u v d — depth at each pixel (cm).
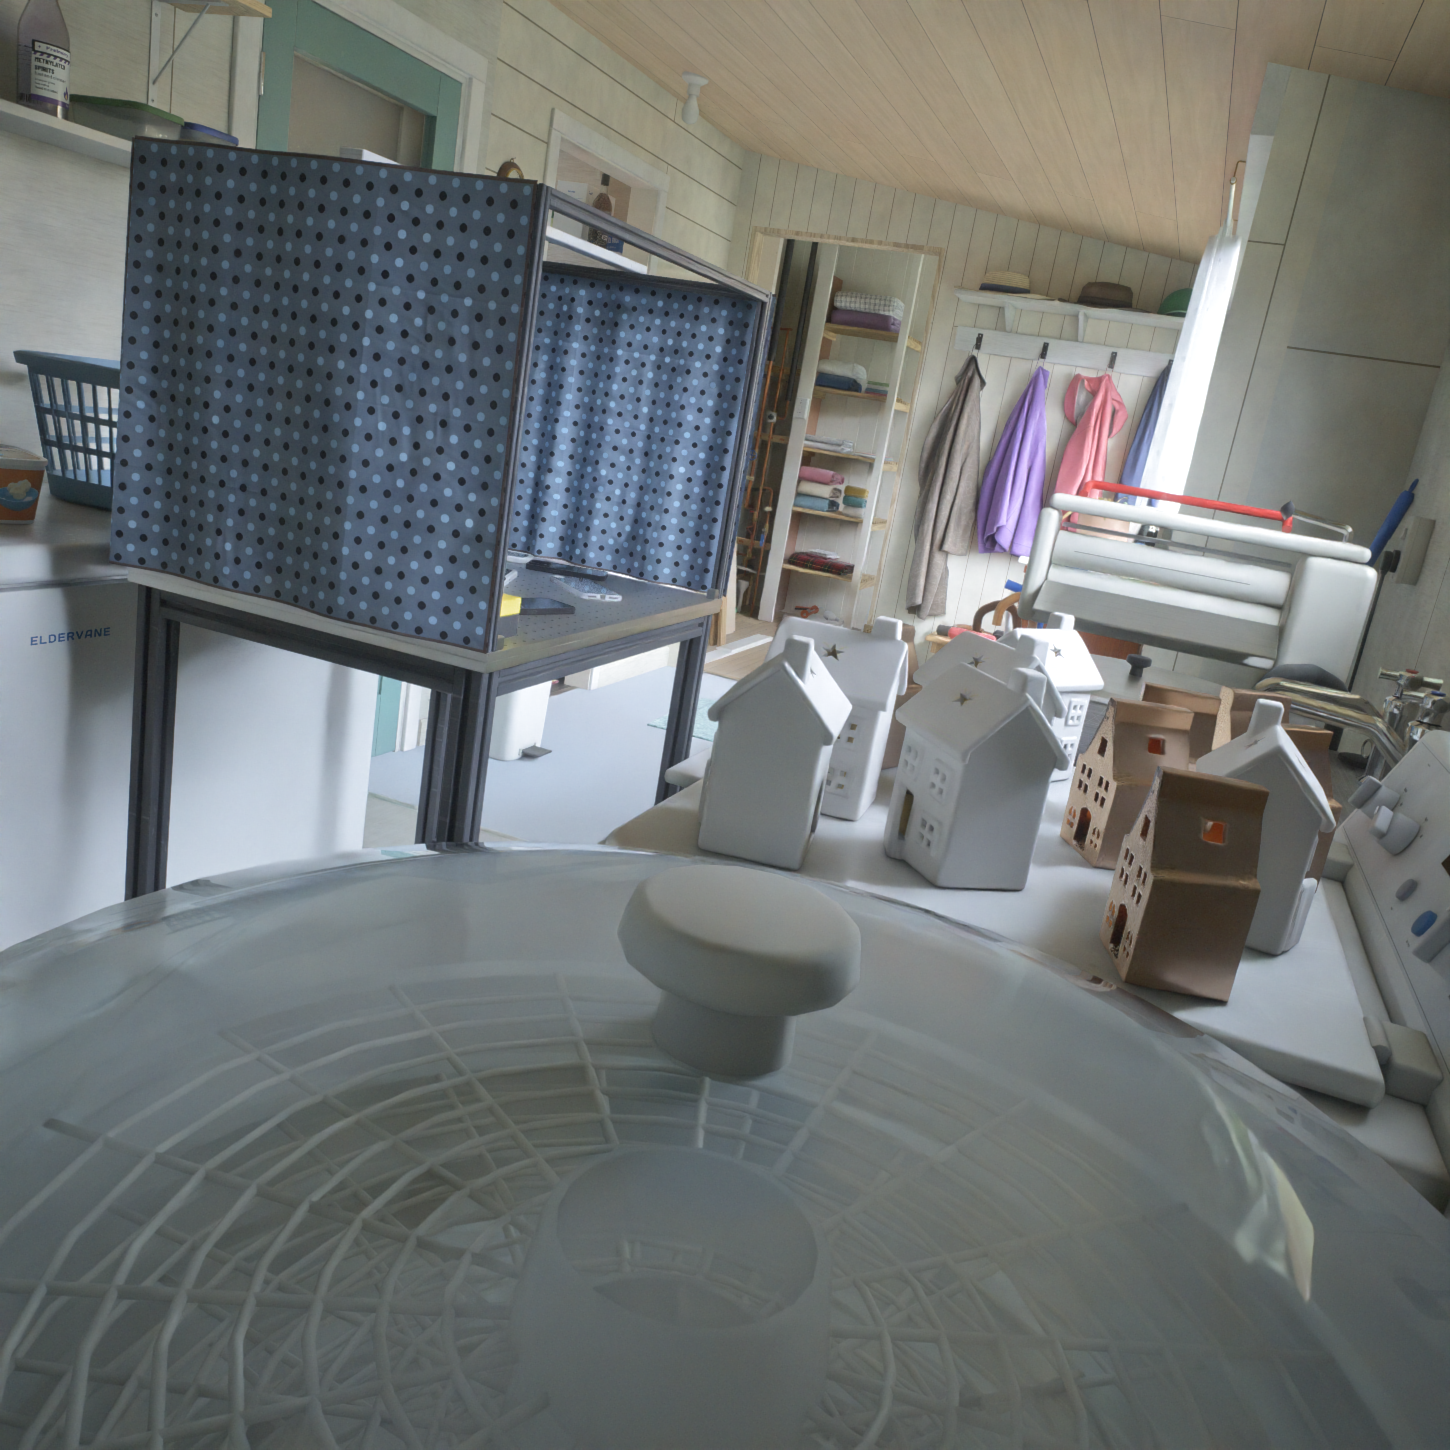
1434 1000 70.5
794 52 335.4
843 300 708.3
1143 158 334.3
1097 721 170.4
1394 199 230.9
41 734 183.3
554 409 238.9
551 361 238.7
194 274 158.0
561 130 384.4
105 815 198.8
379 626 157.0
